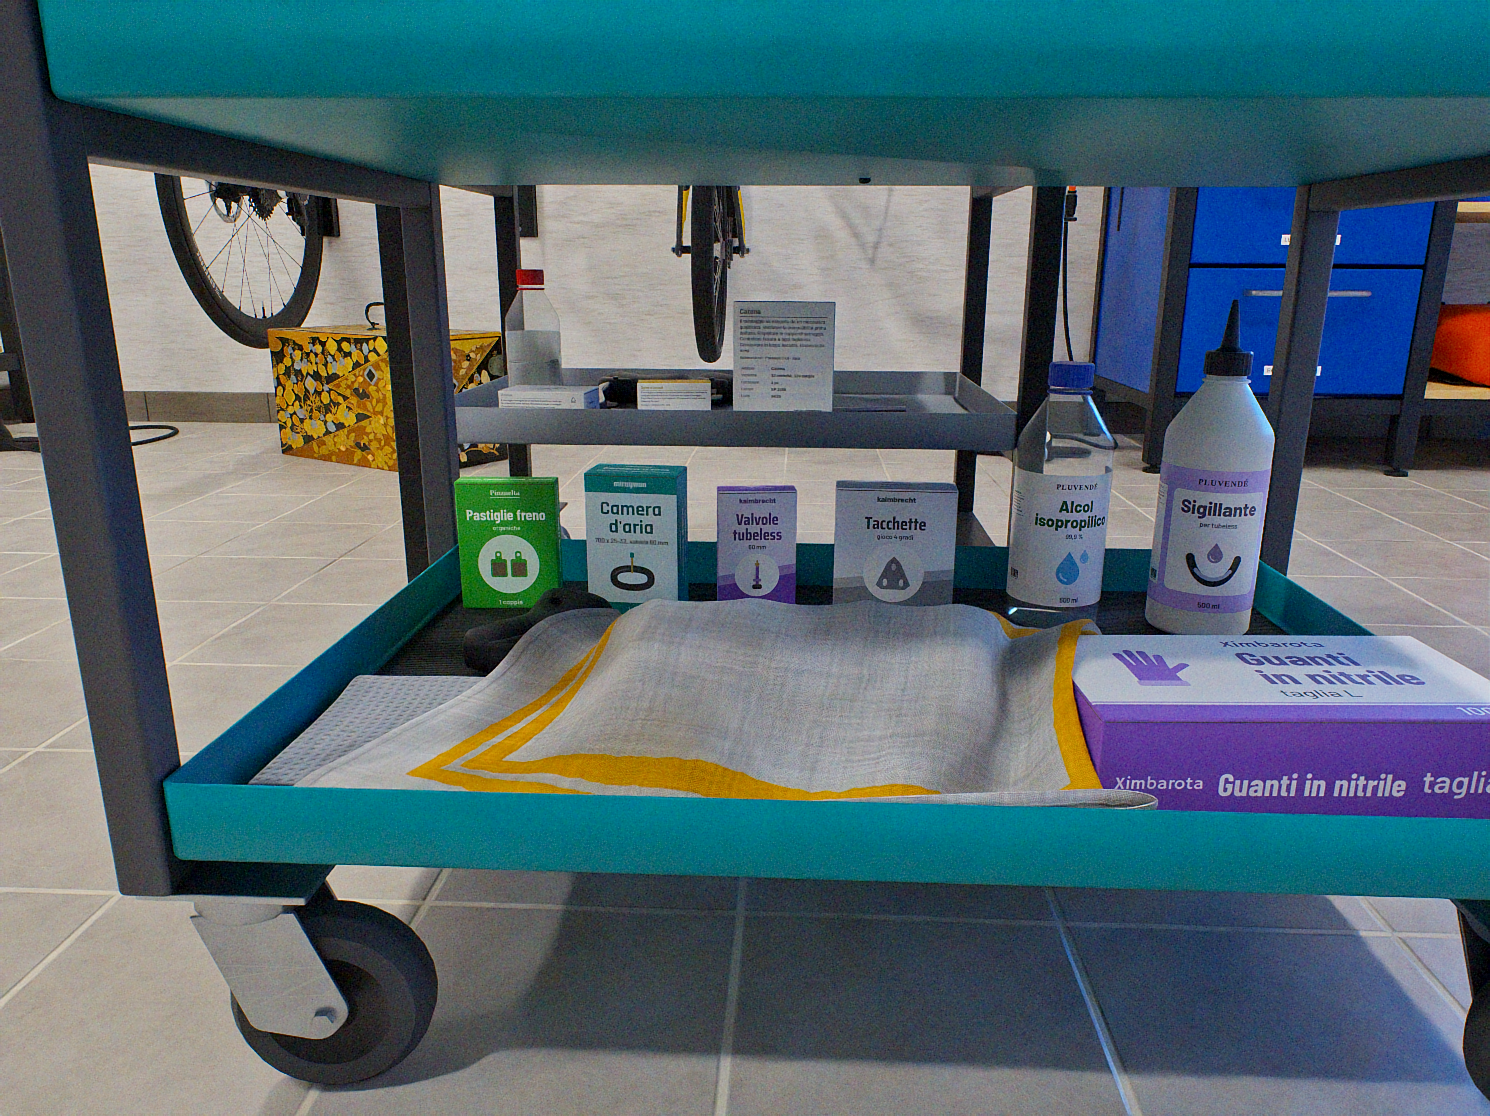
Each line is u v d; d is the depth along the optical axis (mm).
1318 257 787
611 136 503
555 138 512
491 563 816
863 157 594
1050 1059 569
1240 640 587
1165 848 457
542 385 1070
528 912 695
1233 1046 579
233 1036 582
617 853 470
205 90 392
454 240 2656
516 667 654
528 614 708
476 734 575
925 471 2192
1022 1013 604
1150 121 440
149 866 481
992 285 2625
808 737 535
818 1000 613
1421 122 439
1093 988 625
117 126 438
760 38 378
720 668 556
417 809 469
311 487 2001
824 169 670
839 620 579
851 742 530
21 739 942
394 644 739
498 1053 571
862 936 672
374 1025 537
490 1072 557
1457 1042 583
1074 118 433
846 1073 558
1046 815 455
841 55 379
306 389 2243
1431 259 2047
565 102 398
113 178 2653
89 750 921
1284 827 452
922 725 524
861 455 2372
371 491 1969
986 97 382
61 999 611
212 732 958
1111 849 458
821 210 2596
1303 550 1596
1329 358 2107
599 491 786
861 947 661
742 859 468
